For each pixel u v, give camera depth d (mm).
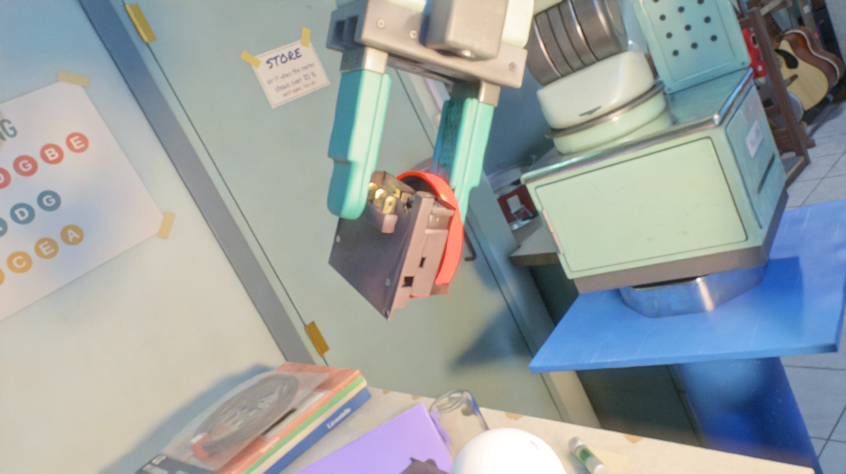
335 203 334
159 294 1170
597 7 766
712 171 725
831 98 3914
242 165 1276
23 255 1052
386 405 837
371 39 306
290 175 1334
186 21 1235
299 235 1335
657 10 865
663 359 772
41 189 1074
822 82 3759
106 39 1143
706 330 778
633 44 845
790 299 757
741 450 911
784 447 897
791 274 805
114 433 1109
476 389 1571
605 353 836
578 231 855
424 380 1485
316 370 954
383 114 326
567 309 1692
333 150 337
